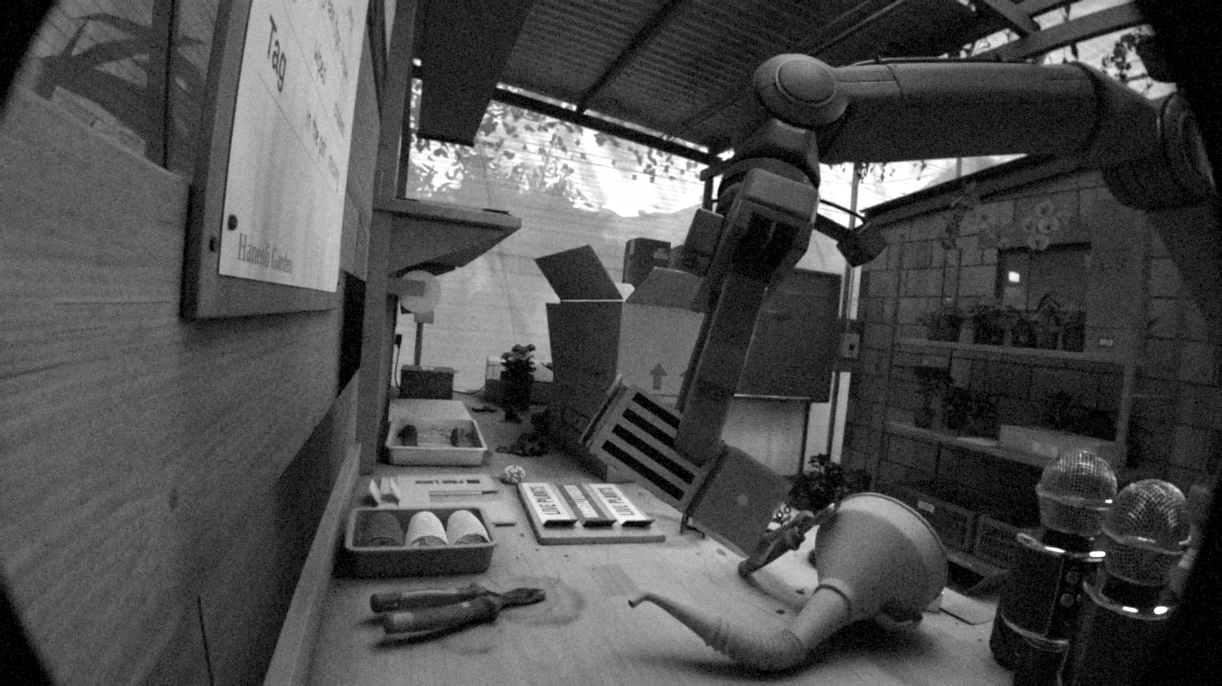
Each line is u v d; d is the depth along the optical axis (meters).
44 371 0.152
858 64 0.432
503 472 1.042
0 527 0.125
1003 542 2.519
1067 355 2.245
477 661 0.490
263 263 0.384
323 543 0.564
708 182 3.766
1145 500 0.271
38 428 0.150
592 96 3.159
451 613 0.526
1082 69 0.423
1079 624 0.291
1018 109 0.407
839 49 2.315
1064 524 0.365
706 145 3.796
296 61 0.410
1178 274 2.149
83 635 0.171
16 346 0.136
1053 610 0.353
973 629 0.596
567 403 1.333
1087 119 0.415
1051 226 2.506
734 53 2.554
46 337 0.153
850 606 0.544
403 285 1.066
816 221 0.401
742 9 2.202
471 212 1.015
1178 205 0.462
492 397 1.949
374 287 0.991
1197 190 0.419
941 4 1.867
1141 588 0.265
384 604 0.527
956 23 1.938
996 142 0.425
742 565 0.716
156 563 0.245
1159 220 0.491
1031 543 0.370
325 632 0.502
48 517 0.154
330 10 0.515
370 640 0.500
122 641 0.204
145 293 0.225
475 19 1.717
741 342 0.329
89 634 0.175
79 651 0.166
